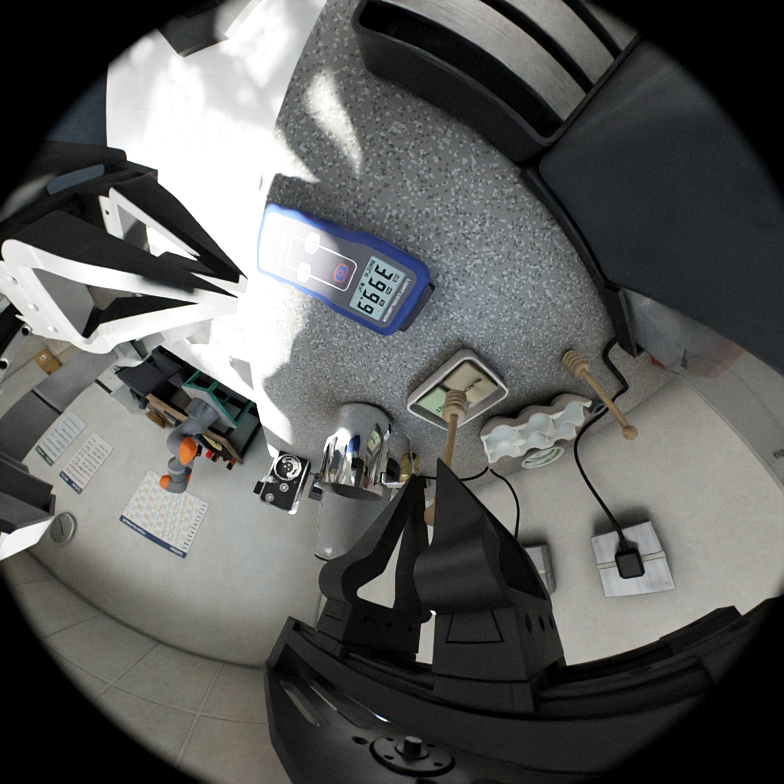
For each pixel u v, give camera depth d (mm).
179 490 731
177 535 751
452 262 111
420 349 170
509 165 54
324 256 88
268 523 1342
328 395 232
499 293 121
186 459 745
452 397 143
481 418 237
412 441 297
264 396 252
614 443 208
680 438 101
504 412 224
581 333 127
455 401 138
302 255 87
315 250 85
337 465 172
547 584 169
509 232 87
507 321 137
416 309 117
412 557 67
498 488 424
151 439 991
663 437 127
